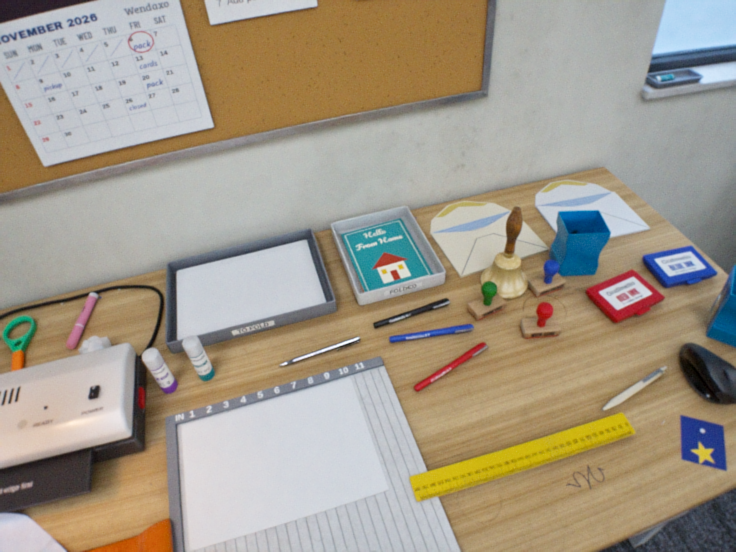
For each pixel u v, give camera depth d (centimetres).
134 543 57.1
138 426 66.4
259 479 62.3
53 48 64.0
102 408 62.4
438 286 86.6
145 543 55.2
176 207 88.5
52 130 71.2
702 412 65.2
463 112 92.4
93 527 59.4
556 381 71.1
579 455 62.6
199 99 75.1
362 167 94.4
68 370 67.2
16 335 84.5
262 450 65.3
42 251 86.0
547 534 55.9
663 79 100.1
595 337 76.2
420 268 88.6
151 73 70.4
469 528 57.2
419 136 93.3
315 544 56.2
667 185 123.7
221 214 92.3
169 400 73.1
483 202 103.2
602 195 102.5
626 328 77.0
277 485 61.6
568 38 87.8
